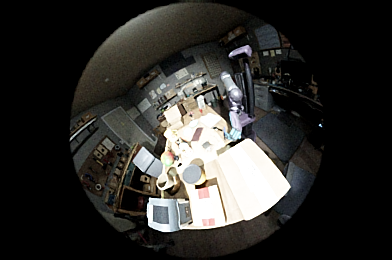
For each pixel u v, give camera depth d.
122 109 1.521
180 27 0.466
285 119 0.795
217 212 0.135
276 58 0.476
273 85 0.723
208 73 2.136
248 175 0.154
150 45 0.623
